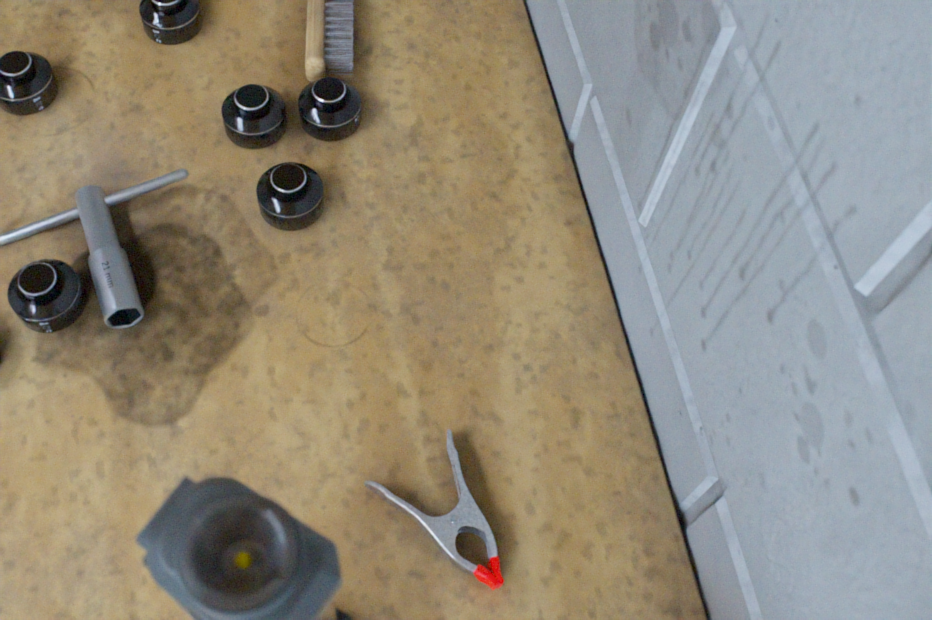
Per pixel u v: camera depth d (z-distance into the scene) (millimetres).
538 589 632
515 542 645
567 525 654
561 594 632
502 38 851
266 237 736
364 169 773
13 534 616
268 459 656
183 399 670
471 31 852
